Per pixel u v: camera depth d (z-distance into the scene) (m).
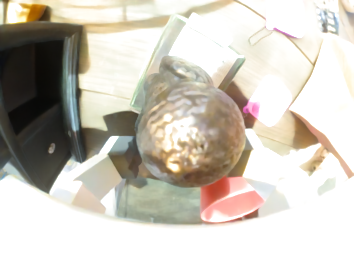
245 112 0.166
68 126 0.162
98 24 0.107
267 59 0.129
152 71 0.089
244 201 0.188
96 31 0.111
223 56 0.080
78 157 0.201
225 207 0.195
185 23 0.070
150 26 0.114
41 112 0.109
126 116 0.178
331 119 0.092
